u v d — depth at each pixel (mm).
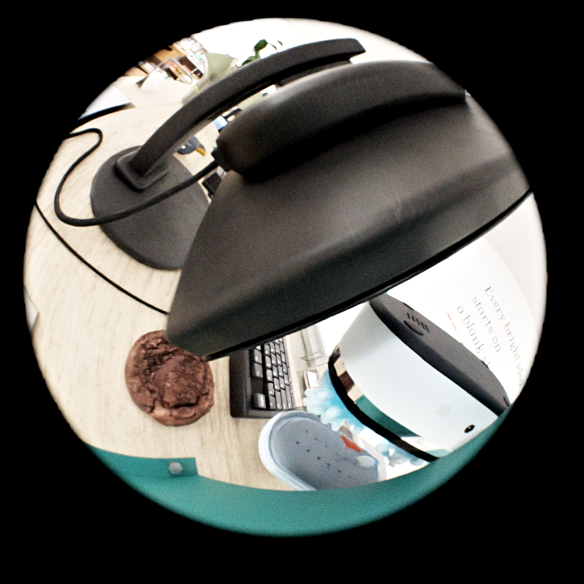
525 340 1129
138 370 102
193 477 81
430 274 2770
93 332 90
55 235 69
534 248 955
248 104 466
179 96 393
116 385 88
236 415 167
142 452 71
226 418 165
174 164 251
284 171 77
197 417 122
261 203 66
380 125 62
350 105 55
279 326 52
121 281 131
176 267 191
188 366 150
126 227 140
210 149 471
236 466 131
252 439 175
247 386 188
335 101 53
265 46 278
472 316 2041
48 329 51
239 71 102
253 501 52
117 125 144
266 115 57
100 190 113
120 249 139
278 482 154
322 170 58
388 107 56
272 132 62
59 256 74
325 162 61
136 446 70
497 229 1887
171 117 123
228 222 73
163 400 110
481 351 1708
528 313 1251
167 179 223
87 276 98
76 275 88
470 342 1892
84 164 98
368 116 60
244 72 104
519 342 1232
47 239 61
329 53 89
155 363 124
